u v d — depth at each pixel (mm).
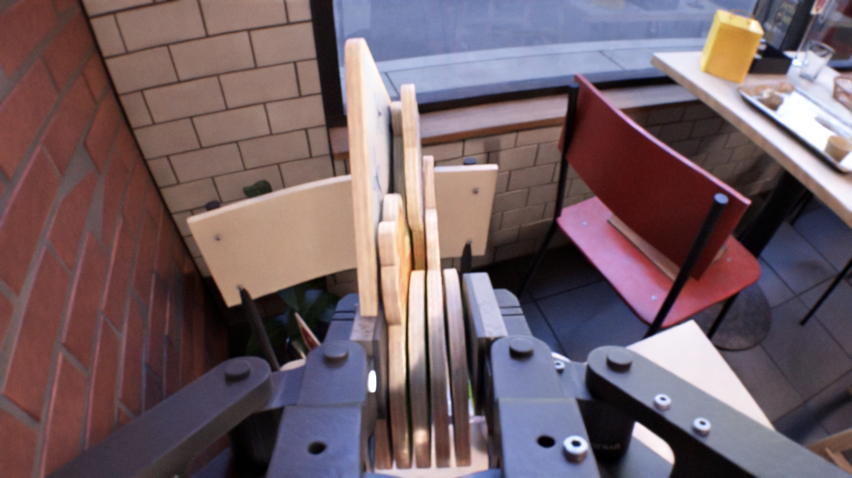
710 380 451
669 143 1400
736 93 952
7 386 346
